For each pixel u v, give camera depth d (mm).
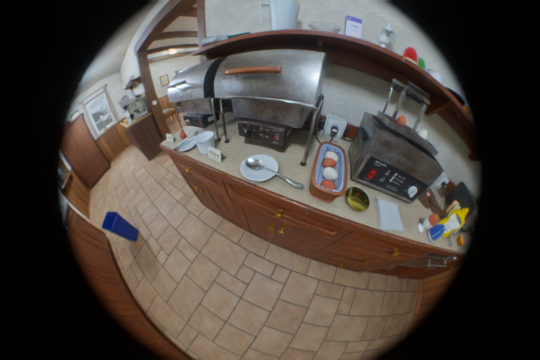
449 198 258
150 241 921
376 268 539
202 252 962
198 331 417
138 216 1095
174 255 887
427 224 209
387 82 354
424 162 212
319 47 325
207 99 485
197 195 1029
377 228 288
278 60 274
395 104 399
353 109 560
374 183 373
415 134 230
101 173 1497
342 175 368
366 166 352
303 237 583
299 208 369
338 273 833
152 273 689
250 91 342
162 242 950
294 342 417
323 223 418
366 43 198
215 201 862
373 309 489
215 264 901
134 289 474
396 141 246
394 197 364
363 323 415
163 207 1248
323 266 898
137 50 597
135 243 845
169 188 1463
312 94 278
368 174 359
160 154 2053
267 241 984
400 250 309
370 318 429
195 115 564
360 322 435
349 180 428
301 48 436
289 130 473
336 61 415
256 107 426
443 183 305
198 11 310
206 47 415
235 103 447
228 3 278
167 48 1560
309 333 469
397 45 179
